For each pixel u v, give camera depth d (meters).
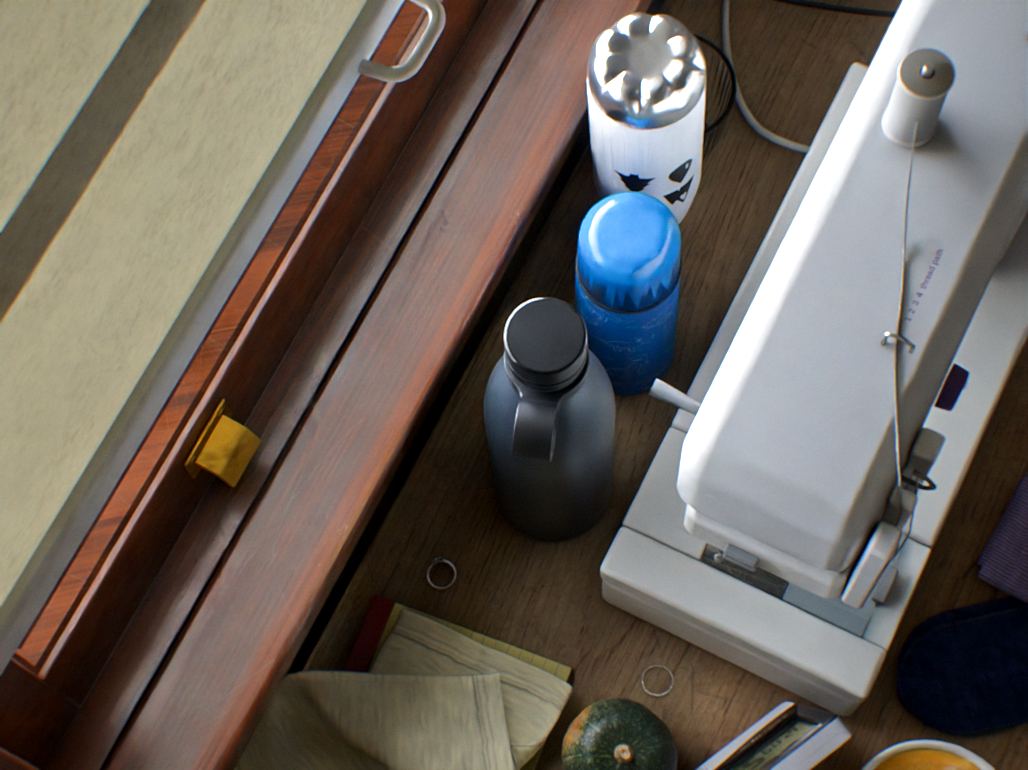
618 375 1.254
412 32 1.114
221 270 0.900
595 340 1.213
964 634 1.214
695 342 1.303
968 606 1.228
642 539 1.168
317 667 1.234
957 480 1.173
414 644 1.220
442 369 1.119
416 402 1.110
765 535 1.009
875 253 1.006
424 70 1.147
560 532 1.233
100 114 0.729
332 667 1.234
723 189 1.343
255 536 1.085
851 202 1.017
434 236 1.147
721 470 0.971
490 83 1.182
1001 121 1.030
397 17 1.112
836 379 0.982
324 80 0.932
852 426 0.973
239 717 1.049
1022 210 1.128
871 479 0.964
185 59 0.779
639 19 1.099
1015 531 1.236
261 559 1.080
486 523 1.264
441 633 1.222
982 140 1.027
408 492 1.273
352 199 1.124
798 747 1.098
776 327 0.994
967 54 1.045
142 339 0.864
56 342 0.780
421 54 0.952
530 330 1.009
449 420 1.290
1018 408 1.277
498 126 1.171
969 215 1.012
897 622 1.148
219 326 1.048
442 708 1.191
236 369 1.060
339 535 1.083
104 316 0.813
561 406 1.051
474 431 1.287
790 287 1.002
